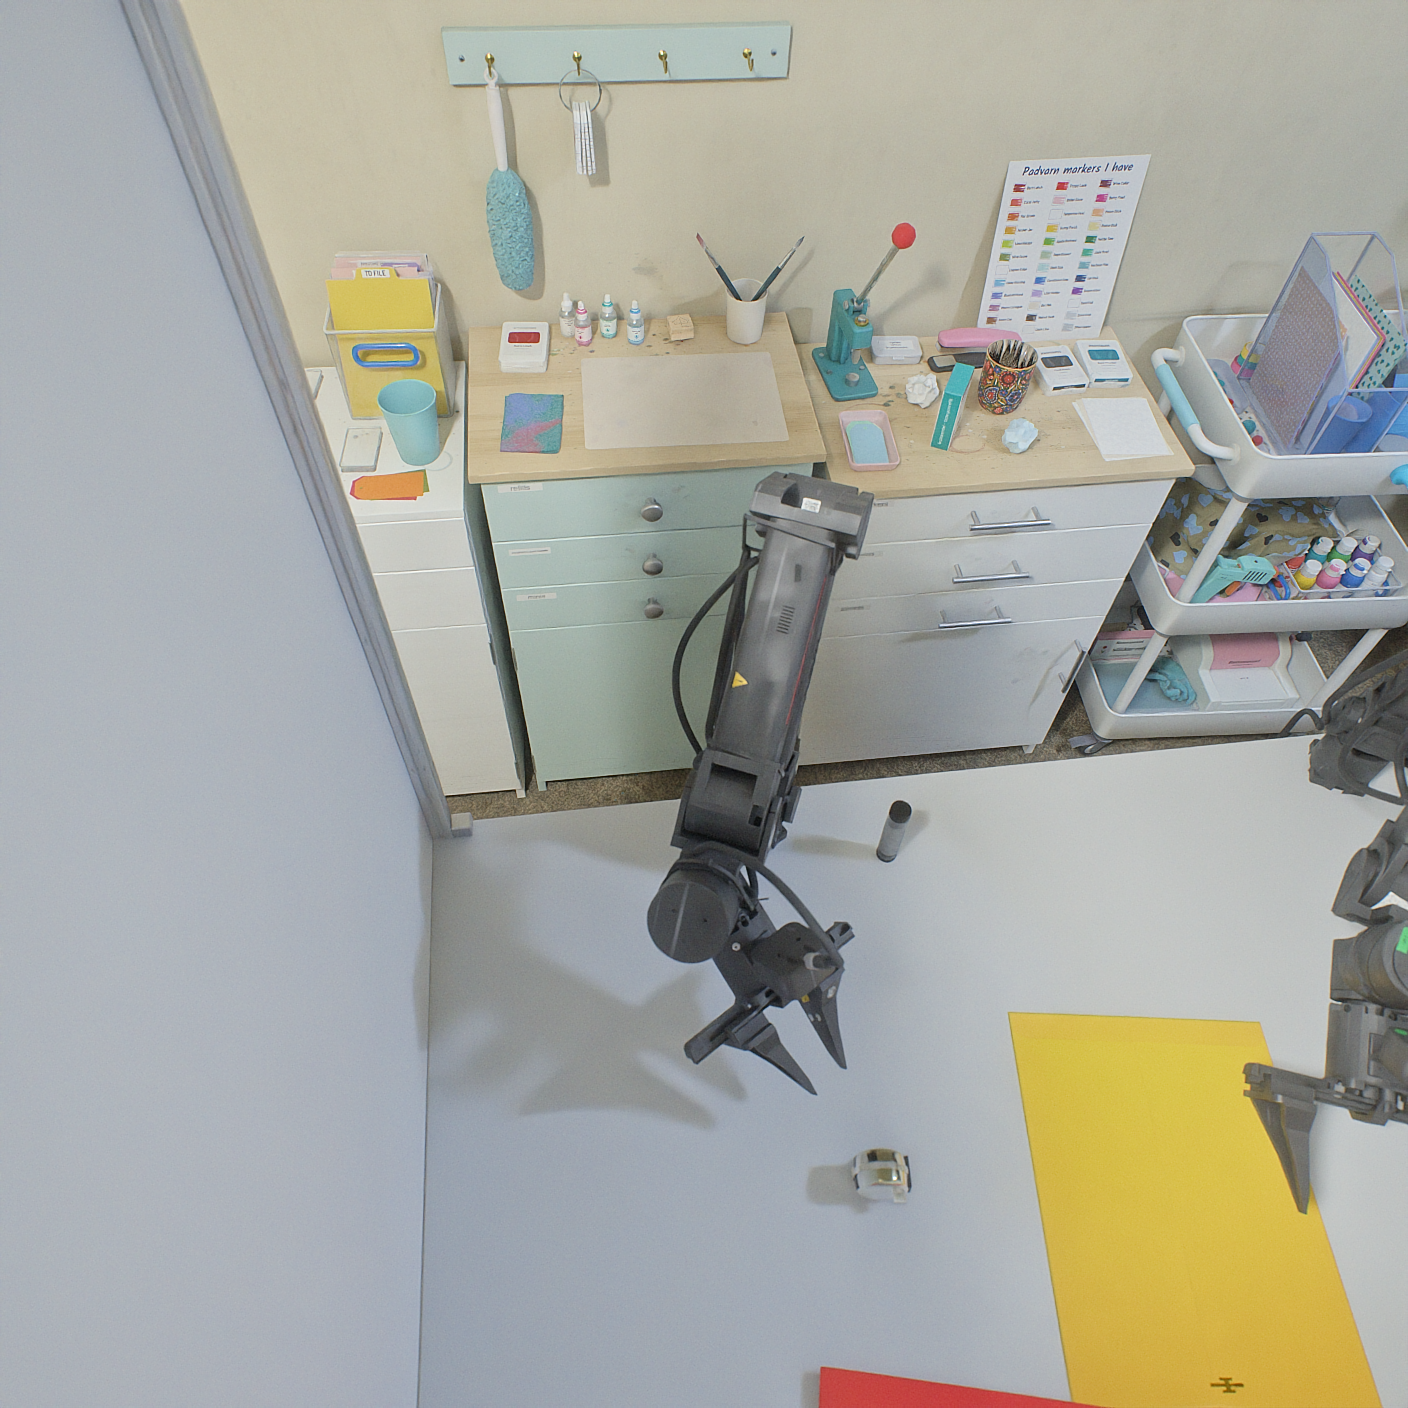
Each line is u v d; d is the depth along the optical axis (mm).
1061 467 1569
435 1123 891
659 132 1458
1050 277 1686
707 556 1633
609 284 1627
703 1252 839
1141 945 1008
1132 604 2379
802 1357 799
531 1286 822
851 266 1655
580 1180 868
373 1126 713
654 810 1081
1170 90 1506
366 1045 713
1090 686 2176
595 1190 864
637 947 991
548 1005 955
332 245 1526
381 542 1509
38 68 383
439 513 1480
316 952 615
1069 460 1579
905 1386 782
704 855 795
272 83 1353
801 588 797
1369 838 1087
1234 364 1830
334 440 1558
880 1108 909
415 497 1489
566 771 2062
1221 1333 817
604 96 1412
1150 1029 957
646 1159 879
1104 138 1548
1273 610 1861
